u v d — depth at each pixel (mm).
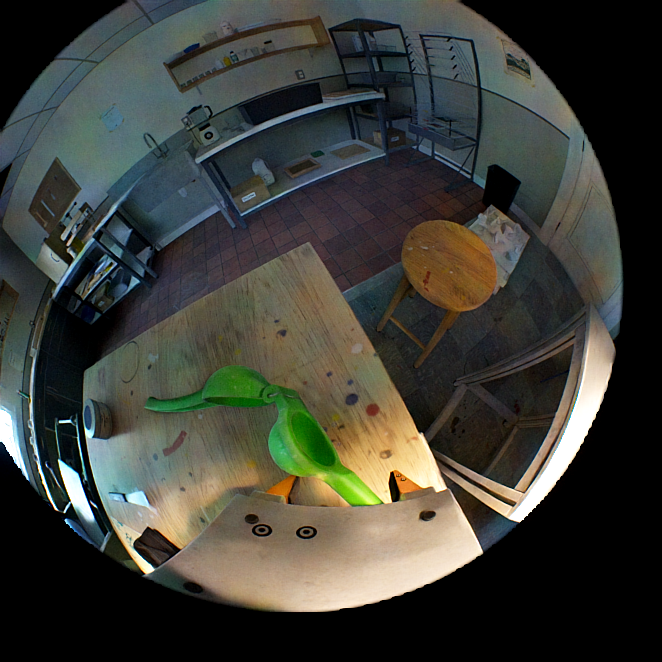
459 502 314
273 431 109
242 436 192
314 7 569
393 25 534
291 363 227
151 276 2023
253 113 1128
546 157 366
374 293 1126
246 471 165
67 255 1264
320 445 124
